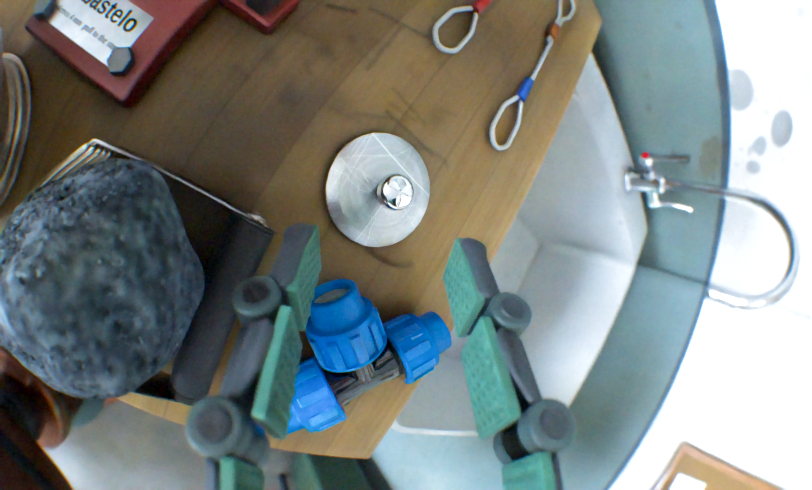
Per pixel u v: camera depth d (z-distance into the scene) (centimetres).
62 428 15.8
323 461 107.6
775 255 33.5
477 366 8.7
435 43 15.8
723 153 30.8
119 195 5.5
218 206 12.2
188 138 10.6
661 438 54.7
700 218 47.4
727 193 30.2
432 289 20.7
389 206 14.6
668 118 35.1
